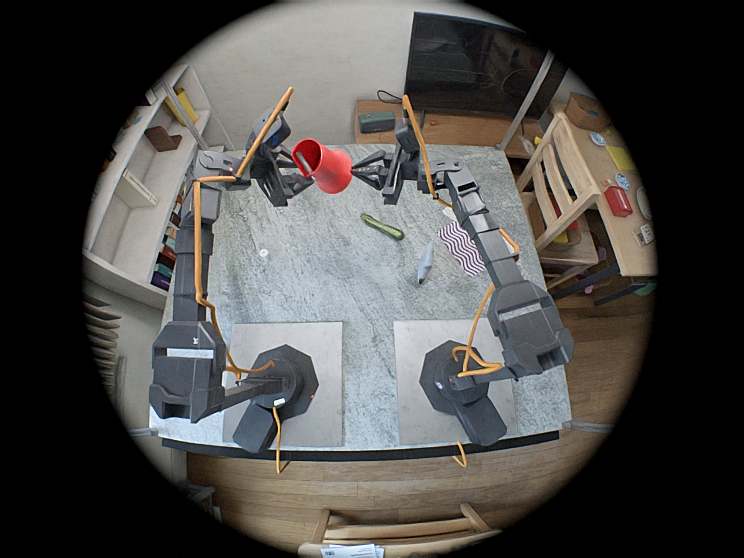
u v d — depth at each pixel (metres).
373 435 0.672
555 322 0.341
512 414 0.682
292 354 0.731
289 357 0.728
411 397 0.701
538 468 1.212
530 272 0.850
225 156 0.364
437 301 0.810
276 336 0.758
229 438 0.652
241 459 1.230
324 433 0.665
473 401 0.667
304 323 0.773
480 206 0.414
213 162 0.349
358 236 0.892
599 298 1.570
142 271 0.843
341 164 0.530
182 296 0.324
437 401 0.689
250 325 0.768
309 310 0.796
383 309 0.799
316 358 0.737
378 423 0.683
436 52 0.900
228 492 1.160
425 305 0.805
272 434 0.653
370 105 1.242
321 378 0.717
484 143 1.157
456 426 0.673
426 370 0.719
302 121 1.395
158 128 0.933
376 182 0.518
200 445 0.650
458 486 1.196
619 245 0.880
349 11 0.870
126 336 0.942
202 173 0.341
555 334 0.331
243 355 0.736
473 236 0.417
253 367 0.716
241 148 1.552
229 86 1.154
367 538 1.098
